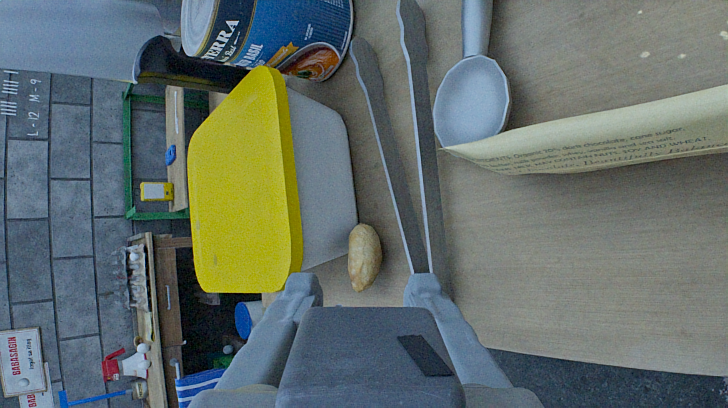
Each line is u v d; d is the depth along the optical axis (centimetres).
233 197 31.9
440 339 7.8
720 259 14.1
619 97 17.0
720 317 14.1
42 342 165.7
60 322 172.3
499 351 104.4
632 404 78.5
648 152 12.6
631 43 16.4
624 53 16.7
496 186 22.1
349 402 6.0
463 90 22.8
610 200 17.5
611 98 17.3
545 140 13.9
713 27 13.8
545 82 19.7
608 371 82.7
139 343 182.1
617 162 14.0
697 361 14.7
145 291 157.7
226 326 227.6
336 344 7.5
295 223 25.1
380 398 6.0
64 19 27.3
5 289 157.9
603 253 17.8
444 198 25.0
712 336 14.3
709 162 14.4
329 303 35.3
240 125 30.5
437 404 6.0
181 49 226.7
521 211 21.0
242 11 25.4
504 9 21.3
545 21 19.5
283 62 30.2
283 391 6.1
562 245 19.3
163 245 166.1
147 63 30.3
